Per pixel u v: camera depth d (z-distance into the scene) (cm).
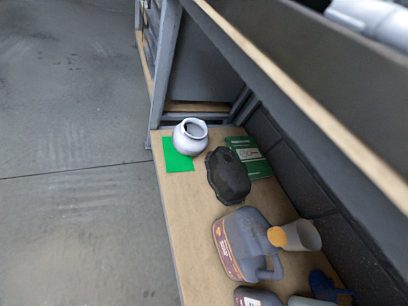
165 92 85.4
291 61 9.9
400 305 54.6
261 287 57.7
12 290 52.0
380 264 58.5
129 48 176.3
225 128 109.2
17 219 62.9
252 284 57.4
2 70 105.5
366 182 10.0
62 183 75.3
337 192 11.4
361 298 63.9
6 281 52.7
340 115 7.8
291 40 9.8
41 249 59.7
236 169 75.3
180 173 76.8
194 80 89.9
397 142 6.3
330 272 68.9
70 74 122.6
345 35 7.5
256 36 12.2
